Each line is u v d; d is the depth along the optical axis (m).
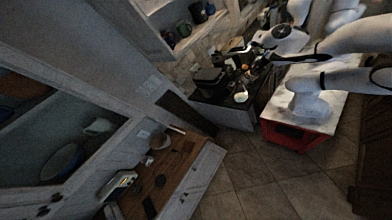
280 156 1.446
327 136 0.725
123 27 0.706
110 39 0.735
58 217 0.783
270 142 1.580
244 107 1.036
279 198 1.227
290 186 1.254
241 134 1.785
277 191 1.265
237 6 1.028
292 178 1.287
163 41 0.677
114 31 0.738
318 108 0.729
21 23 0.506
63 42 0.603
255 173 1.429
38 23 0.536
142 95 0.980
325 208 1.084
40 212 0.471
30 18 0.518
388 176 0.784
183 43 0.833
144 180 0.994
